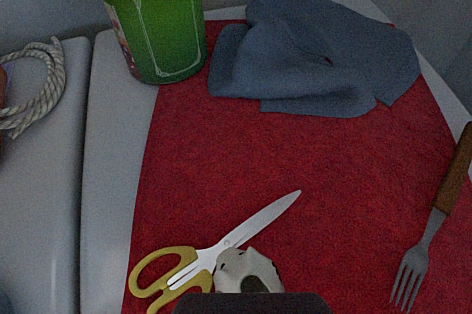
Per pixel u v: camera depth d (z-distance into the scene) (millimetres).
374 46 332
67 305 212
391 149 260
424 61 329
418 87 300
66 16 457
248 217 232
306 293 56
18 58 362
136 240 225
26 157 275
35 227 237
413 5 580
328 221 228
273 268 176
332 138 268
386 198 236
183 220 232
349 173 249
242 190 244
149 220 233
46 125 295
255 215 227
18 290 211
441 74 826
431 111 282
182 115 288
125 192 252
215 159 260
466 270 202
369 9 387
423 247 210
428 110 283
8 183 261
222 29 351
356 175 248
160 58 278
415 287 194
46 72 341
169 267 214
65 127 294
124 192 252
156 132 278
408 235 219
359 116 280
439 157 254
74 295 222
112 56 348
